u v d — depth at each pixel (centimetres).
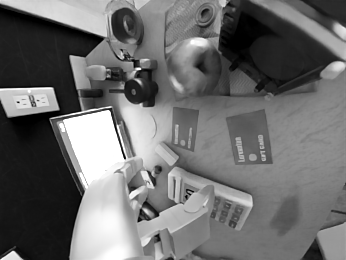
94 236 5.1
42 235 30.0
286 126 13.2
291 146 13.4
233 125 17.0
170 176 23.4
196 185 20.9
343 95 9.5
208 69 12.7
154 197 36.3
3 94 21.0
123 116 32.8
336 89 9.7
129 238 5.3
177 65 12.1
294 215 14.9
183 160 24.7
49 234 31.5
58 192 34.1
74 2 42.4
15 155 25.6
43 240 30.1
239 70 14.4
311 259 83.4
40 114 29.8
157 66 21.7
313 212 13.4
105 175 10.9
